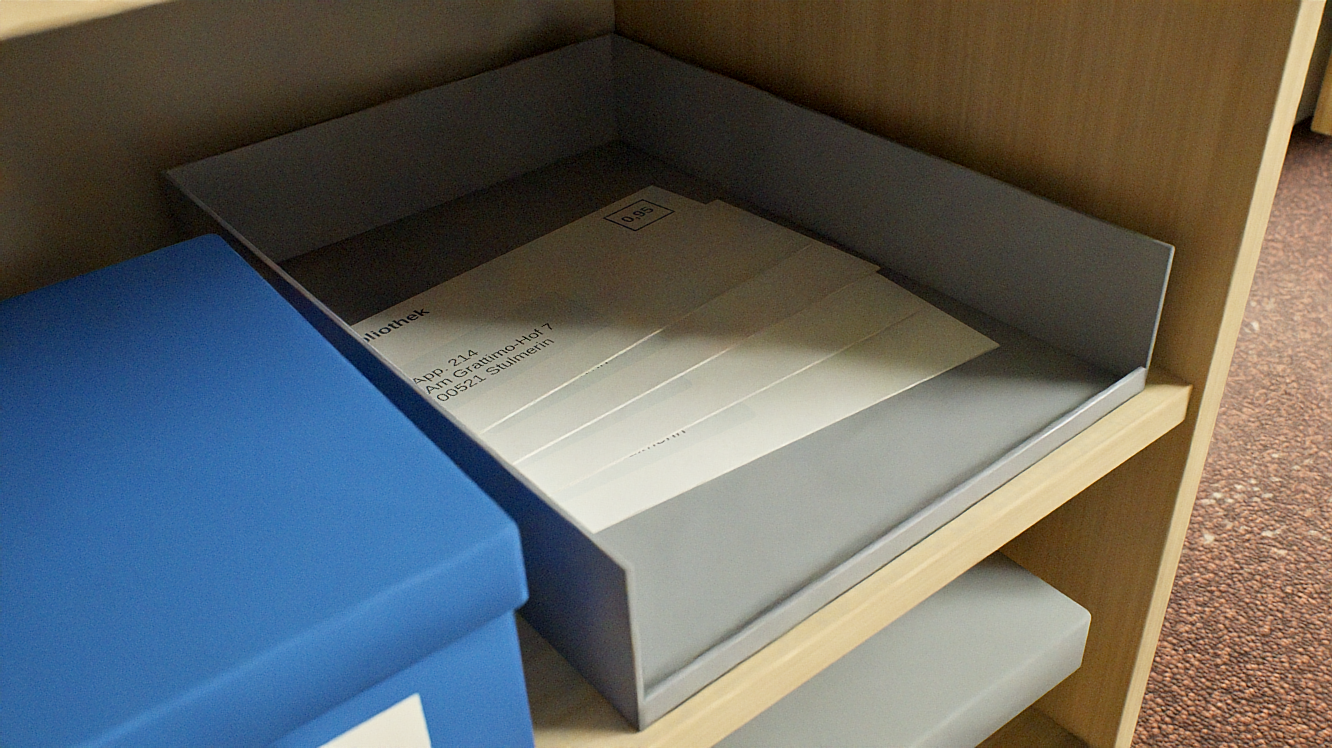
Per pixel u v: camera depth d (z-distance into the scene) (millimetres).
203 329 371
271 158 570
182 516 298
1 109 523
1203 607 785
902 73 542
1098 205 485
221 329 371
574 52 655
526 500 349
